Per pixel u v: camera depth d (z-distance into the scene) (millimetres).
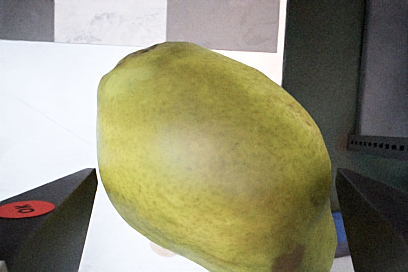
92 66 287
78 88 288
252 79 123
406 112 1079
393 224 100
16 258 85
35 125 291
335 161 1197
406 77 1069
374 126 1082
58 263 107
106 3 280
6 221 98
